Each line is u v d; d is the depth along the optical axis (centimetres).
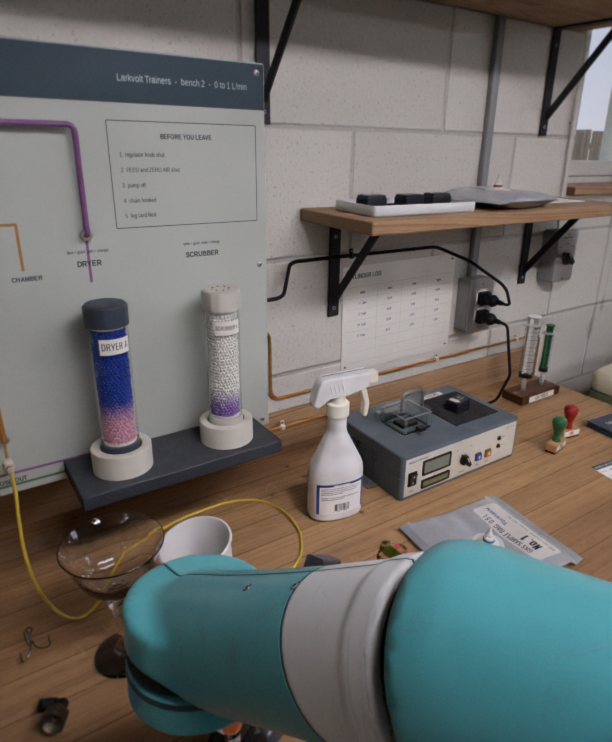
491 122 109.3
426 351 120.3
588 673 13.0
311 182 92.9
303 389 105.2
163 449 75.6
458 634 15.0
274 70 79.5
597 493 92.9
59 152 61.9
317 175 93.1
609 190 136.1
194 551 66.9
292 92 86.4
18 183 60.6
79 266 66.6
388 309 110.6
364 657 16.8
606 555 78.8
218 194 73.3
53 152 61.6
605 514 87.6
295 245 94.8
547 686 13.2
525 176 121.3
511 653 14.0
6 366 65.5
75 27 68.5
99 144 63.8
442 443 91.3
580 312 149.3
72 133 61.0
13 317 64.3
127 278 70.1
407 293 112.1
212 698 24.1
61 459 72.4
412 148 102.3
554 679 13.2
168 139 67.8
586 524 85.2
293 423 103.3
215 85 68.9
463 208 91.6
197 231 73.2
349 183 97.1
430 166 105.9
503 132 113.7
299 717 19.5
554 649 13.7
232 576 27.1
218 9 76.9
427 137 103.4
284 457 101.3
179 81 66.5
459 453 94.2
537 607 14.8
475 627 14.9
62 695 57.2
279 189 90.1
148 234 69.9
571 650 13.5
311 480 82.6
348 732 17.6
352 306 105.3
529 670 13.6
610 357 165.4
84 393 71.5
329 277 100.0
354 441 96.8
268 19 80.4
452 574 16.5
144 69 64.1
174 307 74.6
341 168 95.3
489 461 99.9
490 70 106.4
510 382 135.9
